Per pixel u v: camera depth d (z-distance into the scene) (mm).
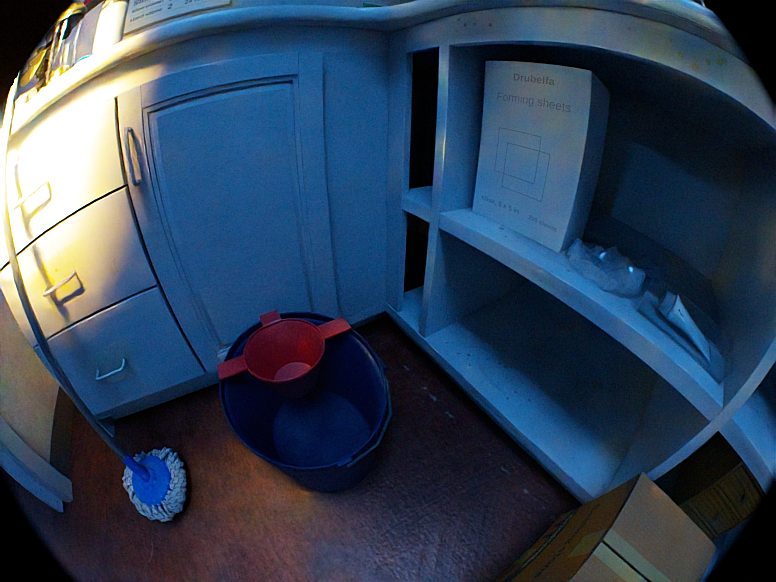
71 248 261
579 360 648
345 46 402
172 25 180
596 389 562
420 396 732
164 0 283
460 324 776
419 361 834
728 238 301
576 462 417
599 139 330
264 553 357
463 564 359
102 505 271
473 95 420
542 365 645
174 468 434
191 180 380
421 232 1558
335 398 717
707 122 210
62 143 160
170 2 308
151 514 315
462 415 679
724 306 250
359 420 665
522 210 448
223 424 615
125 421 531
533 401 560
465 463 567
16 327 239
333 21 335
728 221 290
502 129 411
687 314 232
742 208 210
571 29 172
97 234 296
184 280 461
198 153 363
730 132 147
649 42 99
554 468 432
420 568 359
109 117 214
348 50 410
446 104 406
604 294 324
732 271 245
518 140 396
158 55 218
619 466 378
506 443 601
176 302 465
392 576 345
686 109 243
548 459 444
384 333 929
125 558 180
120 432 494
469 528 430
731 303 218
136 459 411
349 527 439
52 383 390
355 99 485
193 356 544
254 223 496
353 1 687
